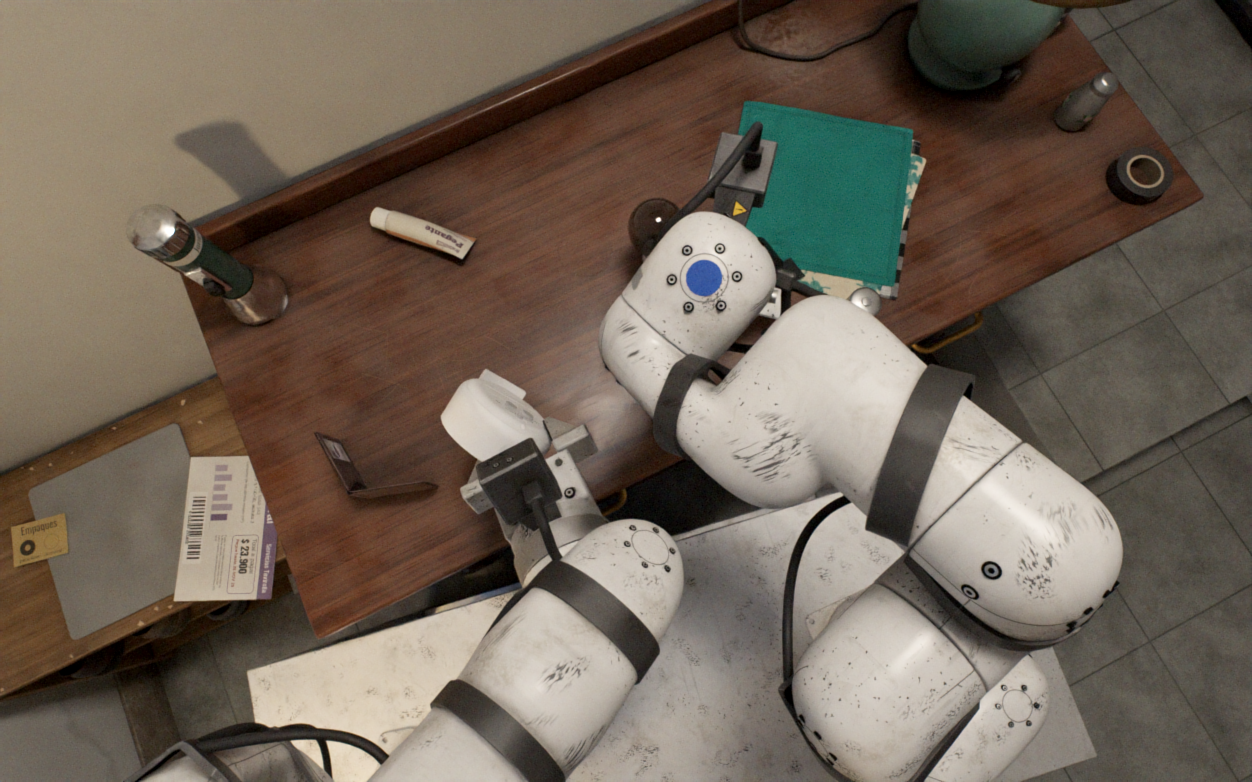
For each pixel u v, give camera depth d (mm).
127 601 984
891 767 354
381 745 751
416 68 694
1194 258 1408
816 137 793
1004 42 709
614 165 793
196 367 1031
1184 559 1454
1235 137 1466
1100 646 1420
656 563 413
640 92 813
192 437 1037
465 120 760
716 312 389
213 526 1004
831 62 818
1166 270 1404
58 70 530
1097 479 1494
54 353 844
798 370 348
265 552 996
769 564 790
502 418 533
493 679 334
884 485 320
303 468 722
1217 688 1399
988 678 357
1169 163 761
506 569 1473
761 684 763
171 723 1404
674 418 380
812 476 359
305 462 724
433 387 739
